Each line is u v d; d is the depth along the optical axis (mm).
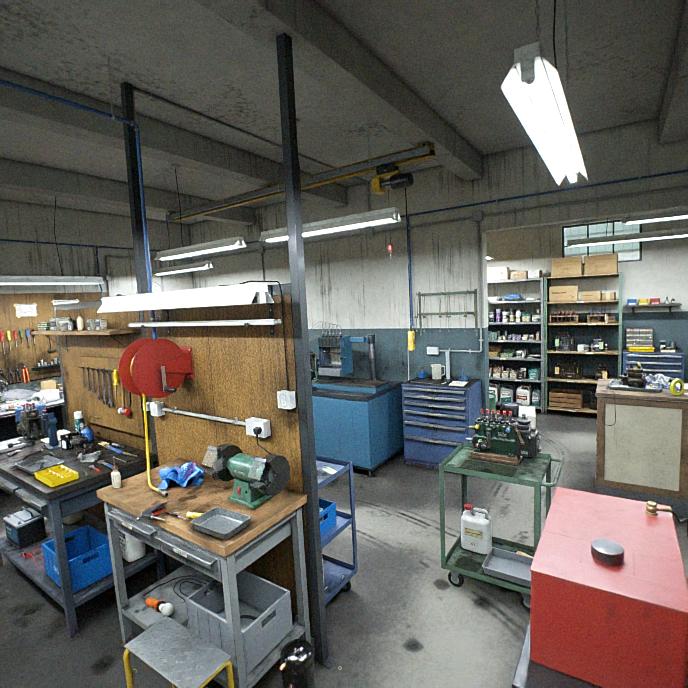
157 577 2720
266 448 2082
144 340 2251
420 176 4528
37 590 2660
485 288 4347
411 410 4375
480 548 2643
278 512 1801
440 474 2477
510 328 6602
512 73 1026
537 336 5997
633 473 3301
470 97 2888
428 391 4250
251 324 1835
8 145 3223
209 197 5206
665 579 805
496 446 2565
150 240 6240
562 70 2563
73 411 3289
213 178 4442
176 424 2498
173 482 2164
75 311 3084
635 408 3250
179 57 2240
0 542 2894
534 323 5971
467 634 2167
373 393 4341
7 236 4734
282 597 1913
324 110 2989
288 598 1946
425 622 2268
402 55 2341
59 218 5193
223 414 2241
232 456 2016
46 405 4206
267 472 1817
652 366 5244
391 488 3936
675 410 3104
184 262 6741
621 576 825
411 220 4642
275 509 1829
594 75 2634
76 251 5371
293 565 2067
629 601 768
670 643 736
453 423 4136
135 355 2079
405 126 2815
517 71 1038
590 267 5570
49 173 3776
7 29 1901
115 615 2419
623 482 3347
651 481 3237
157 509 1854
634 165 3462
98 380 2878
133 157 2498
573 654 835
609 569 849
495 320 6489
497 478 2290
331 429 4387
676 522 3064
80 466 2498
